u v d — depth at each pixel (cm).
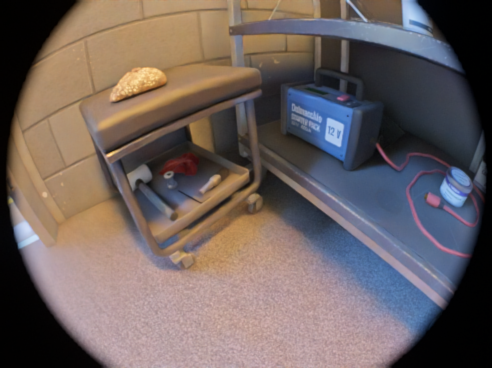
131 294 42.4
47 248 49.8
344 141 45.3
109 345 29.2
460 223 28.5
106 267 48.2
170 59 62.6
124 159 70.0
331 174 47.1
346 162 46.4
